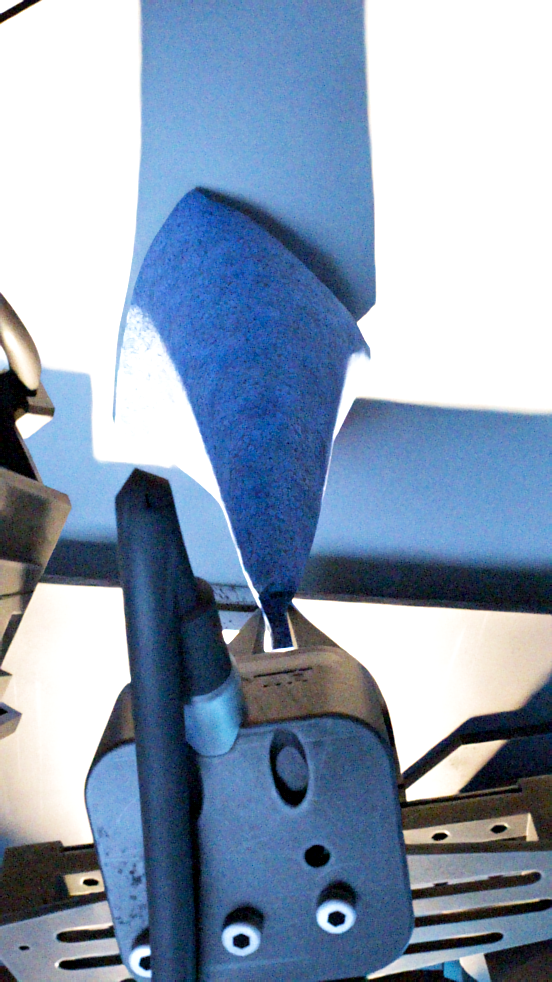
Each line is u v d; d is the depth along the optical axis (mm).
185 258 371
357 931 130
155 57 352
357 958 131
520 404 453
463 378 442
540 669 499
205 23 346
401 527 493
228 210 372
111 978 217
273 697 128
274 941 130
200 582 110
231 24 347
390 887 128
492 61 360
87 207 383
